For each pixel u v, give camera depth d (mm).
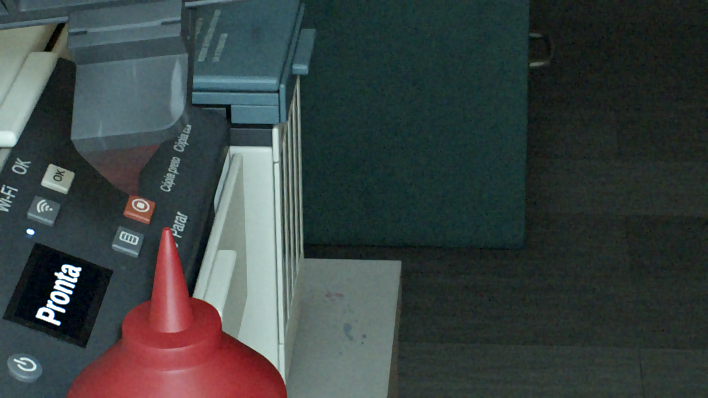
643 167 3241
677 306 2846
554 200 3144
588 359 2725
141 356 671
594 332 2788
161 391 667
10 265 825
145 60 475
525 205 2976
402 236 3010
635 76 3563
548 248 3006
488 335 2787
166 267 671
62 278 829
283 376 1058
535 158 3277
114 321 817
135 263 860
